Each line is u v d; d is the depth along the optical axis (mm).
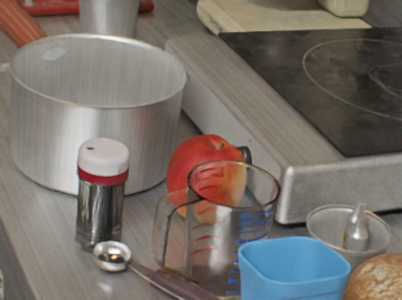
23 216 842
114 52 987
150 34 1245
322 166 850
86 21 1147
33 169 885
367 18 1404
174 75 949
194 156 837
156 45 1215
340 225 842
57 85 987
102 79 999
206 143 848
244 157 889
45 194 878
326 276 659
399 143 893
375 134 903
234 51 1049
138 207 878
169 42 1059
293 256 672
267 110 931
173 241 837
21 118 878
